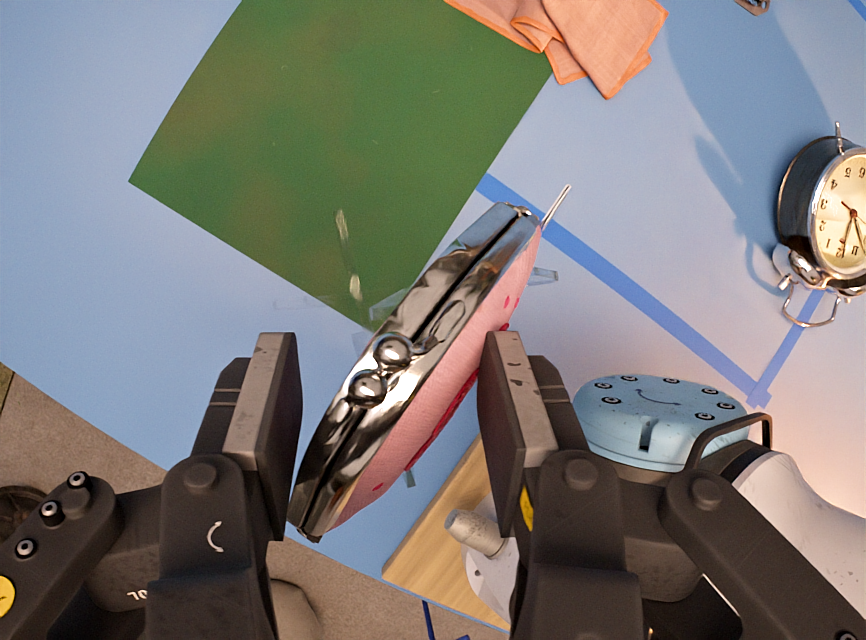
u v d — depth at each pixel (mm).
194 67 360
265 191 382
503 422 97
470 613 458
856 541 169
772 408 474
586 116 402
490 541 384
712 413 244
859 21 411
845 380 482
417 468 439
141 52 352
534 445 88
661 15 390
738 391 465
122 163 367
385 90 378
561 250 419
